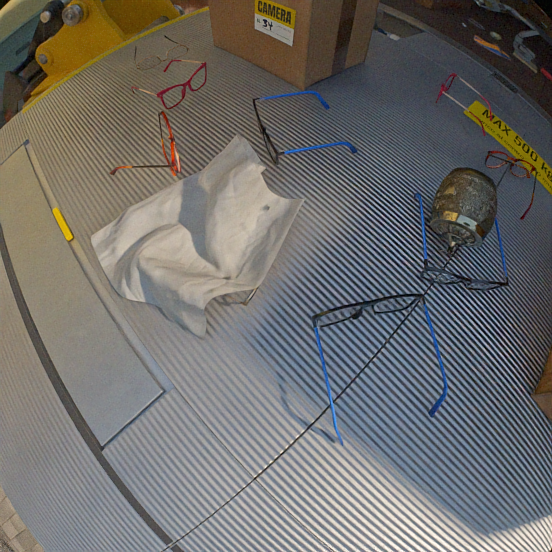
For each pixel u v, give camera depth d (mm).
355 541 262
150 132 473
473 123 508
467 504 268
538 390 307
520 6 1213
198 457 299
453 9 899
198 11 693
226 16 485
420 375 332
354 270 380
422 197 426
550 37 1423
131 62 577
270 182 429
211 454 300
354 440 306
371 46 605
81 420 307
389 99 515
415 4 824
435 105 520
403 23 766
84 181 436
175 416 314
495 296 368
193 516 273
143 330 349
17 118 532
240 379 331
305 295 367
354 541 262
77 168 447
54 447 290
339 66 523
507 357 336
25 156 472
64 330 347
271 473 294
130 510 270
